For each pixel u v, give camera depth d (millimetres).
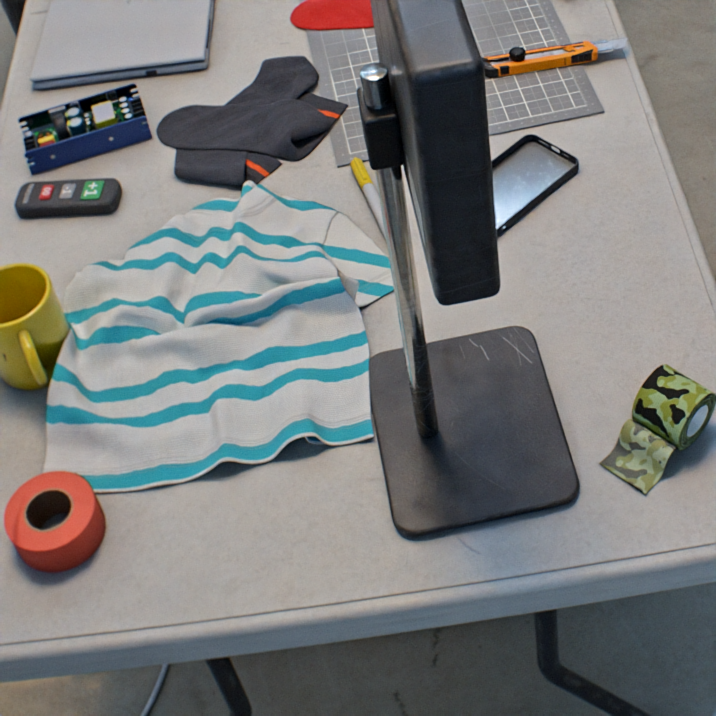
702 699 1698
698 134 2531
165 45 1537
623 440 1105
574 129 1419
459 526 1057
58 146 1400
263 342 1202
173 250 1281
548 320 1223
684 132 2537
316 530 1067
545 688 1723
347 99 1472
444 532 1061
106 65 1515
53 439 1136
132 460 1117
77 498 1056
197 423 1143
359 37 1557
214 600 1022
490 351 1186
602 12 1575
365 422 1137
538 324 1220
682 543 1041
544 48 1499
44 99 1508
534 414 1132
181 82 1516
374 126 862
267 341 1201
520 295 1247
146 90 1509
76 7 1608
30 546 1023
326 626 1015
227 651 1021
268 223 1316
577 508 1071
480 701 1714
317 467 1113
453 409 1140
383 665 1759
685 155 2488
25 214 1355
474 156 752
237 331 1211
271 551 1054
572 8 1584
